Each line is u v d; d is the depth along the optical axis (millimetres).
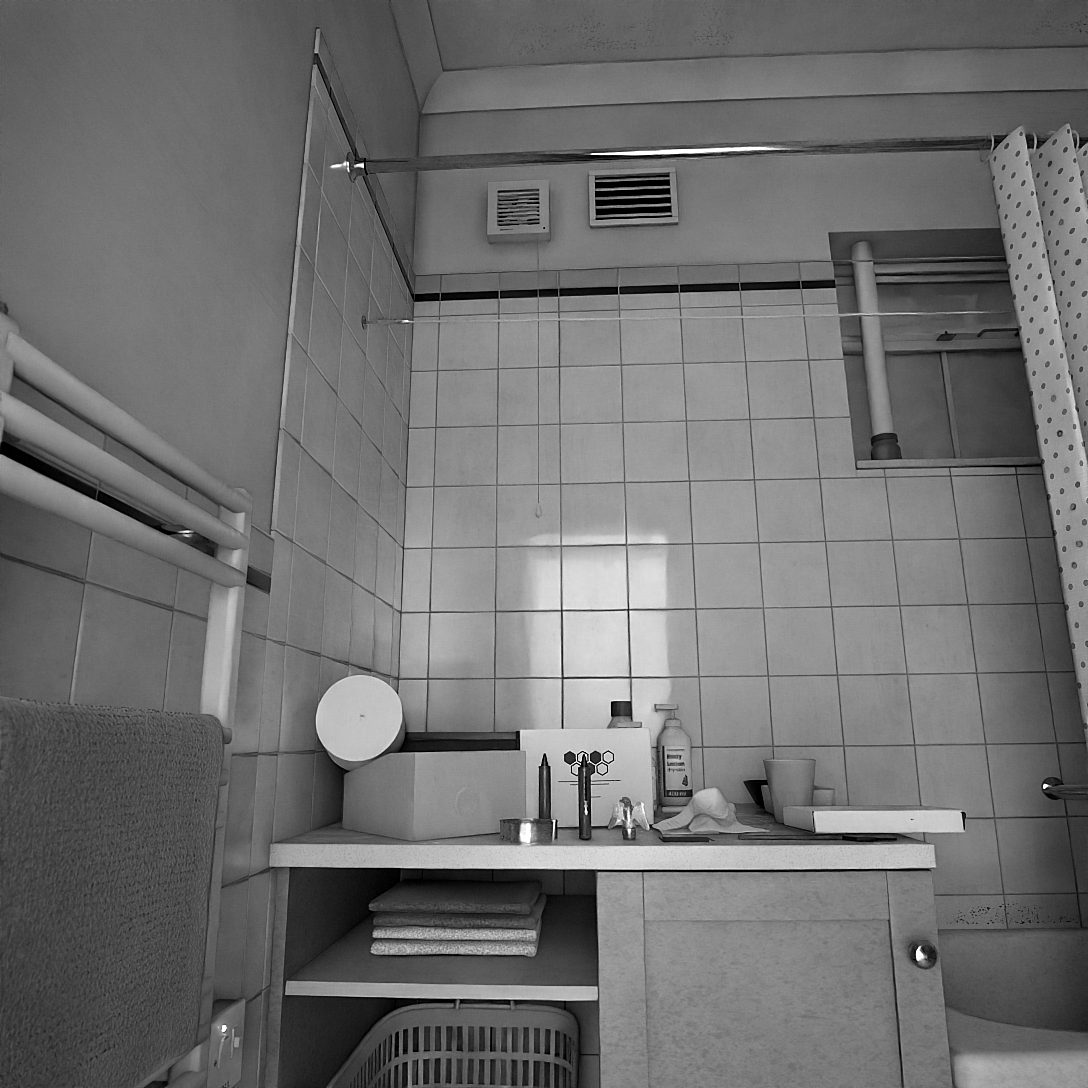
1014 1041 994
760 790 1570
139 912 604
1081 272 1289
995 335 2102
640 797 1265
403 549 1886
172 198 857
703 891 1027
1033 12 1943
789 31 2010
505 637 1813
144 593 778
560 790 1251
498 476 1908
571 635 1805
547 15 1966
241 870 979
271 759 1081
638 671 1777
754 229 2041
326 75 1357
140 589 771
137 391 786
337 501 1390
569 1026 1432
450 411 1956
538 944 1250
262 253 1099
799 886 1022
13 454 600
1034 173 1404
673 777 1627
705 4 1936
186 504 710
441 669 1803
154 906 625
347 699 1225
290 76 1210
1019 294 1333
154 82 820
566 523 1870
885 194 2044
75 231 690
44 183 649
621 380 1952
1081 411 1286
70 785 528
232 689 802
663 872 1036
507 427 1937
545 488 1894
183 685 850
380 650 1655
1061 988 1508
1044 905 1612
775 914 1015
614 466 1897
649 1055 991
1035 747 1688
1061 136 1340
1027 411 2054
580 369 1963
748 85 2129
